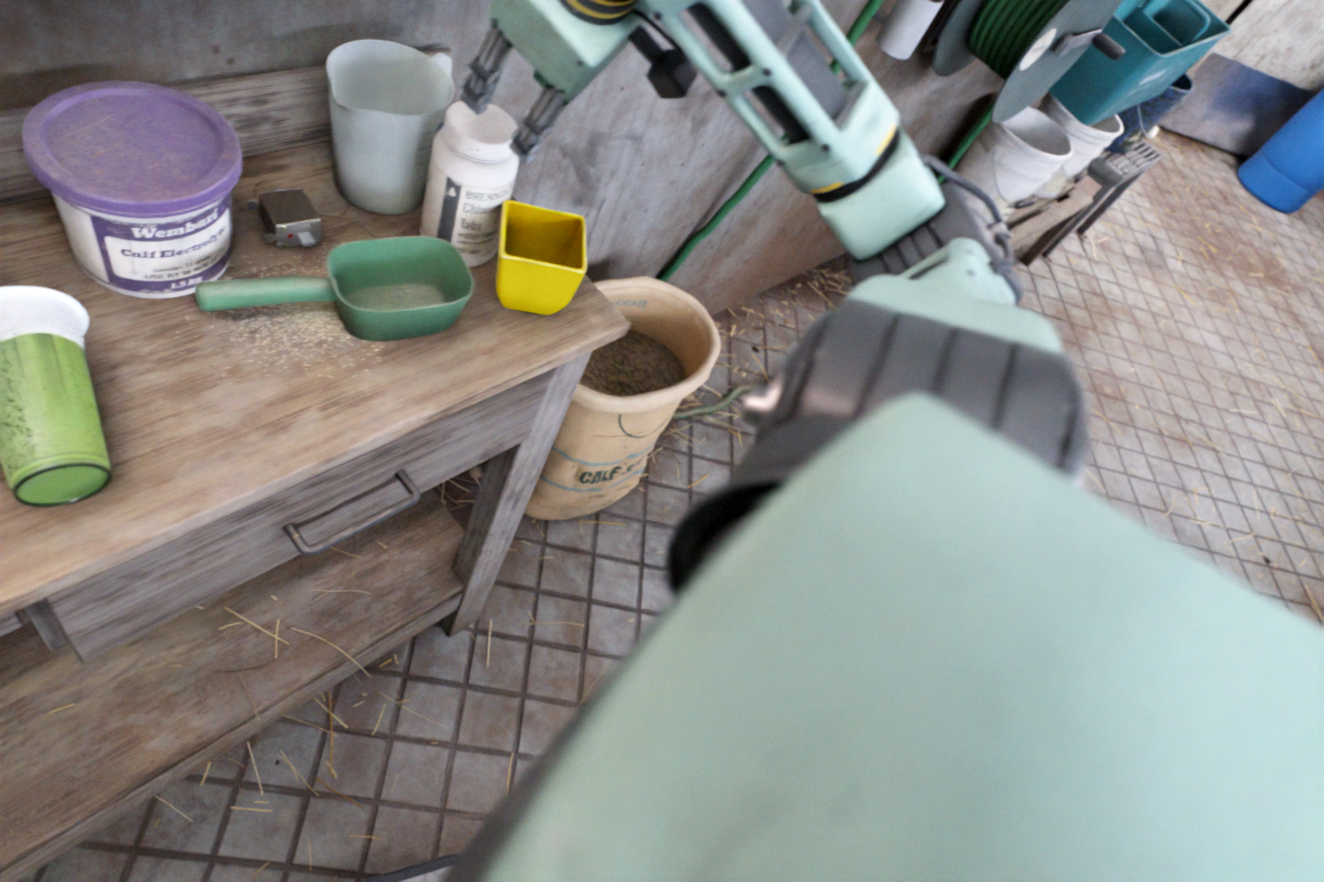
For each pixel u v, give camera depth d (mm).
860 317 285
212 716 1151
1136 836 139
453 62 1005
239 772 1317
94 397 638
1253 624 179
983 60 1807
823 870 119
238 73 831
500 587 1642
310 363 766
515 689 1536
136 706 1128
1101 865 134
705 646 133
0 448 583
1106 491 2431
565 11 524
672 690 127
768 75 486
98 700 1118
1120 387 2769
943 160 2636
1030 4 1666
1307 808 154
